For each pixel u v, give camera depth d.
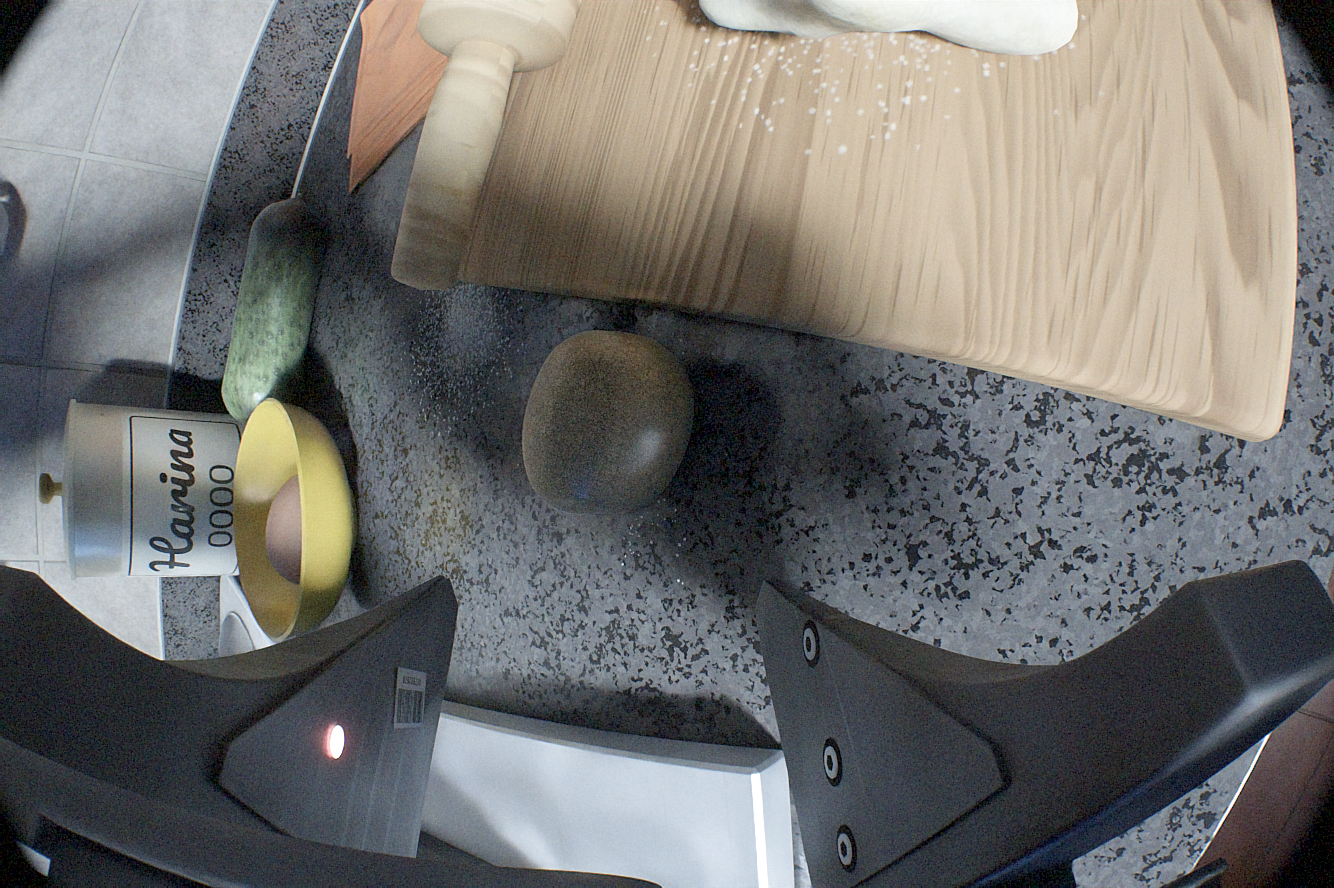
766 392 0.179
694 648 0.189
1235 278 0.090
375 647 0.091
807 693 0.110
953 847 0.060
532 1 0.175
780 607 0.127
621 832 0.180
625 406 0.159
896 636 0.094
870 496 0.160
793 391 0.174
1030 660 0.132
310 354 0.372
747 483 0.182
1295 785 0.542
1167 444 0.115
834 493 0.166
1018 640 0.134
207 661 0.064
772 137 0.158
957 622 0.144
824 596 0.166
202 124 0.366
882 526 0.157
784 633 0.124
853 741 0.089
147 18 0.295
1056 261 0.115
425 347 0.284
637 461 0.166
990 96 0.122
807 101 0.151
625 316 0.212
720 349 0.189
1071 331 0.113
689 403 0.174
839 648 0.096
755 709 0.176
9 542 0.313
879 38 0.139
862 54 0.142
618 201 0.189
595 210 0.195
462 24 0.177
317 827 0.065
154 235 0.366
